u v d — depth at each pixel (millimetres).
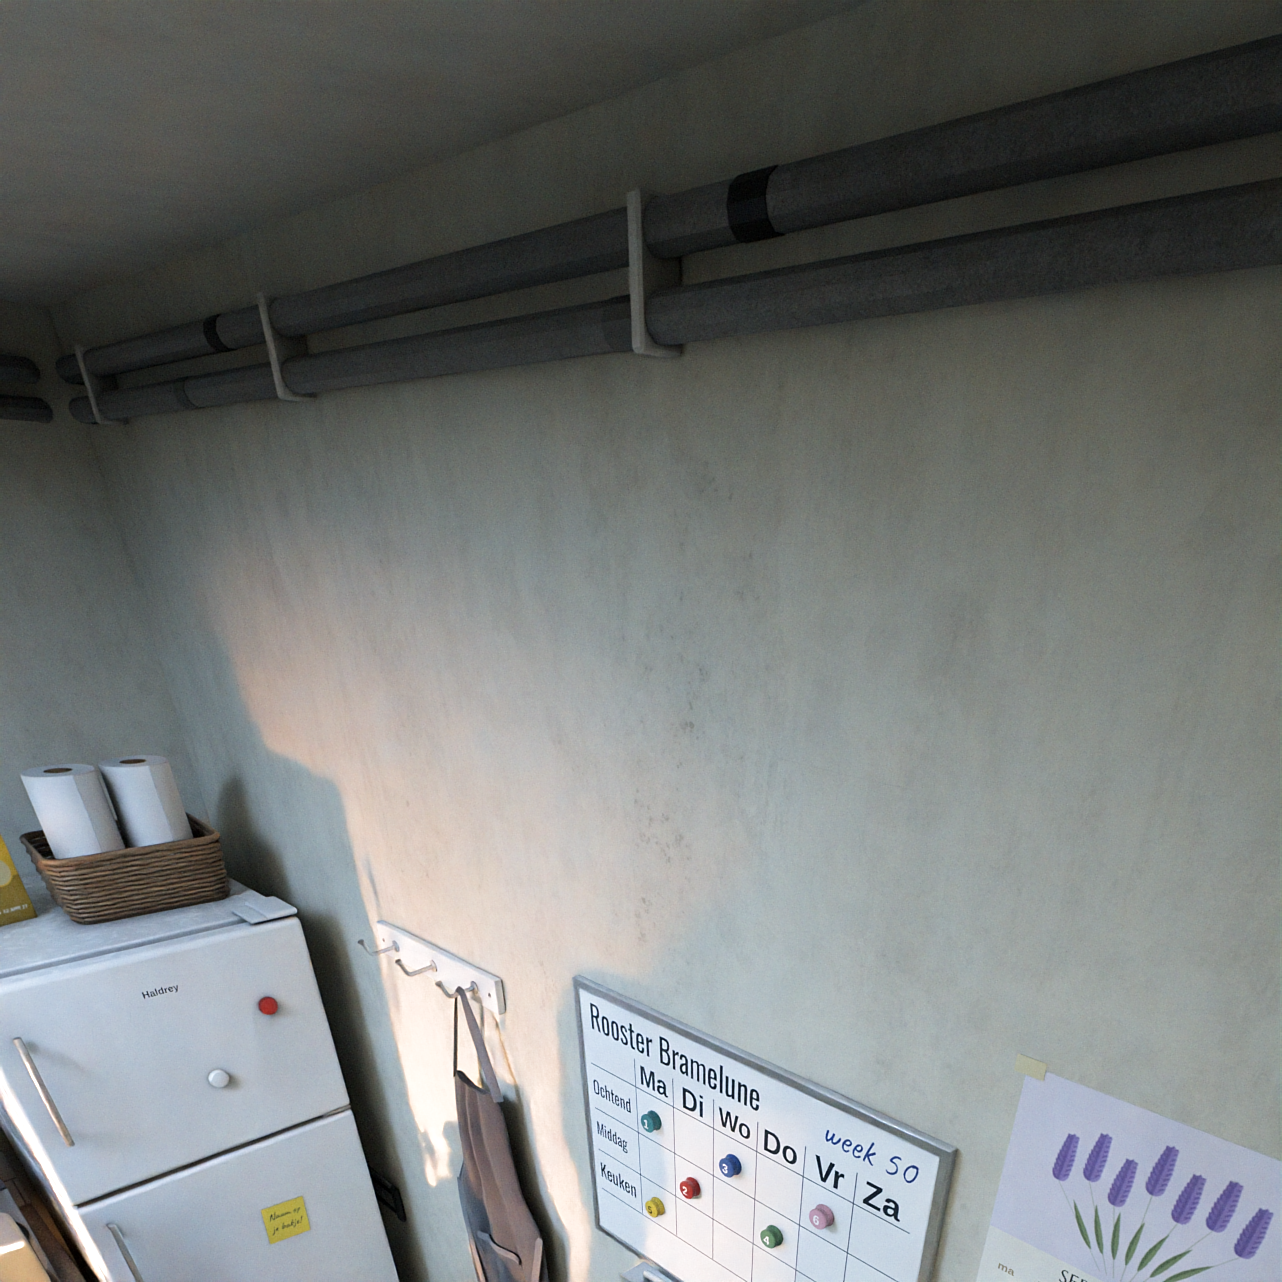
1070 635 695
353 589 1320
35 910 1741
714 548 877
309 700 1548
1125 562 650
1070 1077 856
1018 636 721
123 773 1659
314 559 1356
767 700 909
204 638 1725
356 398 1139
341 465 1216
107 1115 1664
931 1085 975
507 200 870
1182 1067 778
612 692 1051
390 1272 2288
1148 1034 786
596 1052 1376
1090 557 663
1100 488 641
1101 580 665
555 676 1106
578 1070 1459
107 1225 1745
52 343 1613
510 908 1394
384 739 1436
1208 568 618
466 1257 2174
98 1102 1644
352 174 944
